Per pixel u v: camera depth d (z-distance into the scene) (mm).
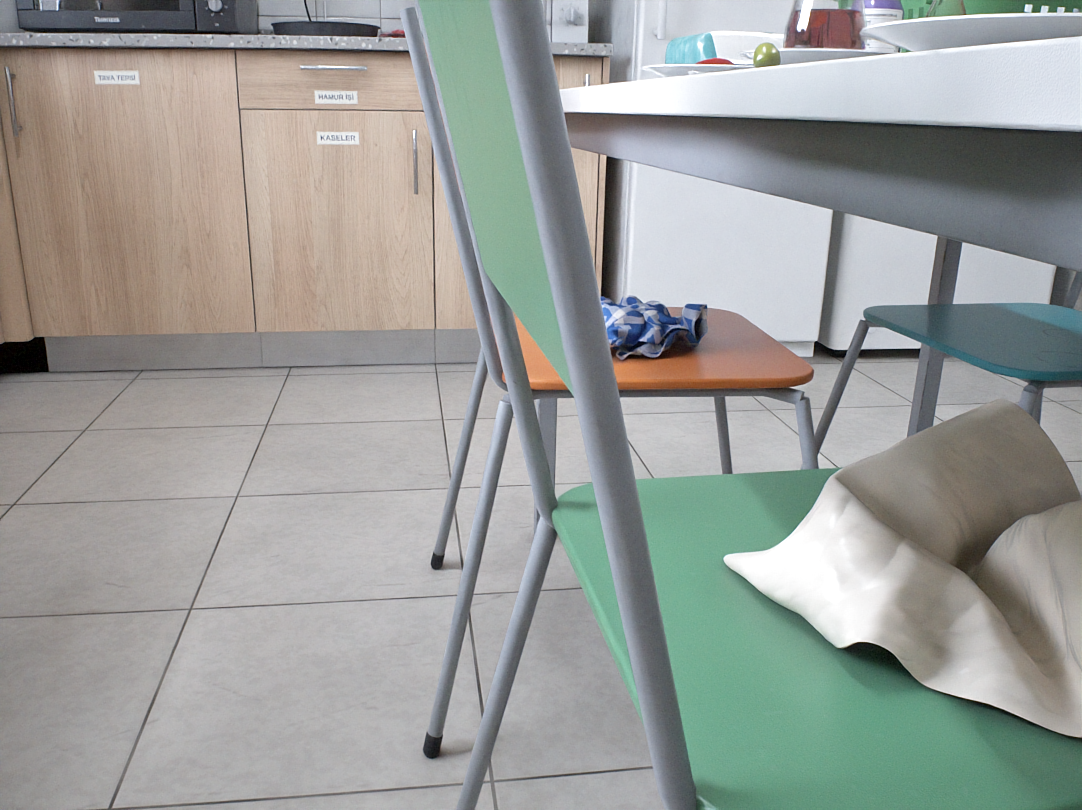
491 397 2371
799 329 2650
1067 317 1332
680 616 516
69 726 1082
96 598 1369
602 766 1041
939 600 468
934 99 301
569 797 992
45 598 1364
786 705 439
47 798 966
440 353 2663
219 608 1352
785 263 2578
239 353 2576
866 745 411
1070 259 294
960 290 2753
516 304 445
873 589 463
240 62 2269
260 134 2332
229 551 1526
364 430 2112
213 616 1330
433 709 1038
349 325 2527
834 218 2708
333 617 1336
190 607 1352
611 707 1146
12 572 1437
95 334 2432
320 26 2341
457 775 1022
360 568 1481
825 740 414
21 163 2267
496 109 329
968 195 348
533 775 1025
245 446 1998
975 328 1245
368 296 2509
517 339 613
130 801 967
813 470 732
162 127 2291
